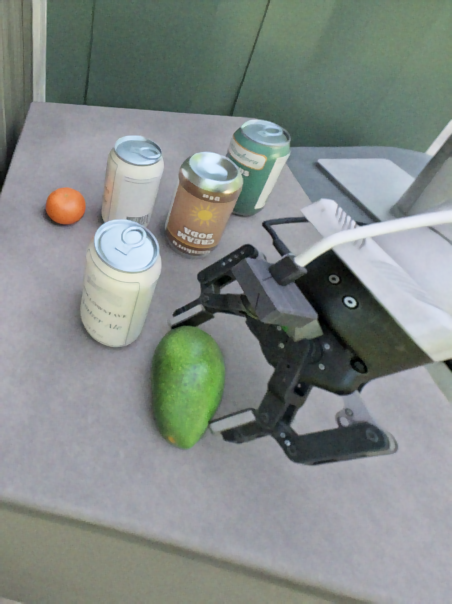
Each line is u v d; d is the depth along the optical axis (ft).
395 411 1.068
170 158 2.009
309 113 3.005
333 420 1.045
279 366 0.887
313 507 0.910
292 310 0.725
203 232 1.368
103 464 0.963
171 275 1.415
